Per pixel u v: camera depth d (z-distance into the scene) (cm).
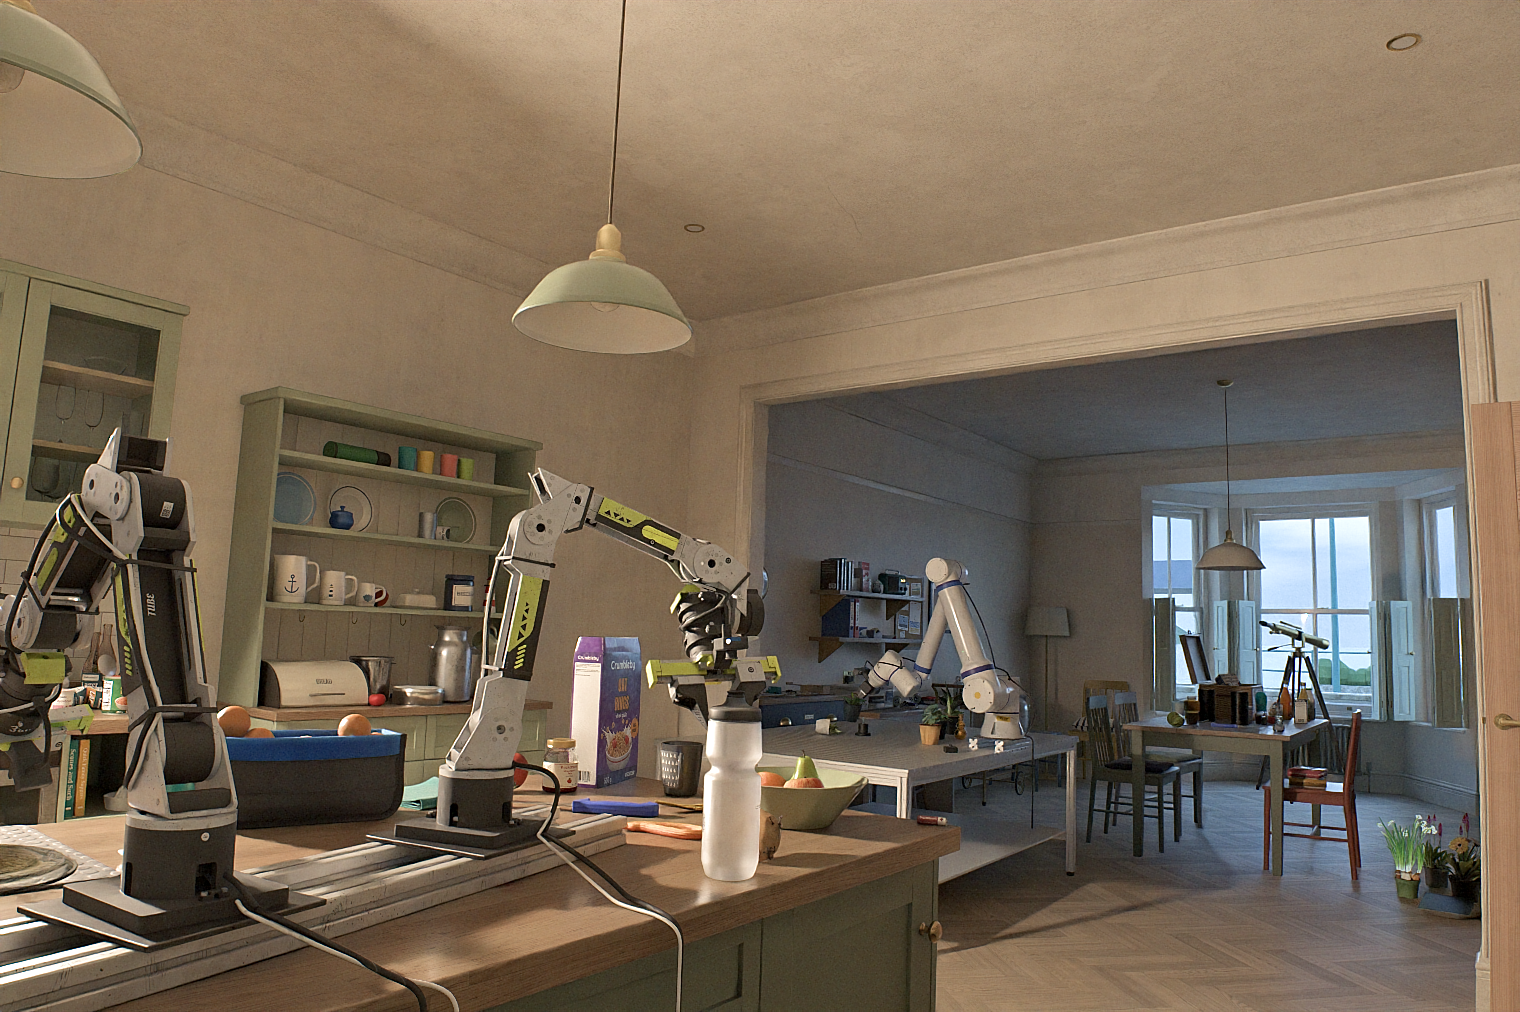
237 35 287.3
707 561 141.7
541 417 483.2
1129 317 426.4
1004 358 458.2
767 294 507.0
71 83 93.4
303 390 386.9
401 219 414.9
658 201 399.4
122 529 97.4
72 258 322.4
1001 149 345.7
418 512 424.2
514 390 470.8
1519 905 298.7
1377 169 344.5
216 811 89.7
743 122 334.0
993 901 465.5
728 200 396.4
